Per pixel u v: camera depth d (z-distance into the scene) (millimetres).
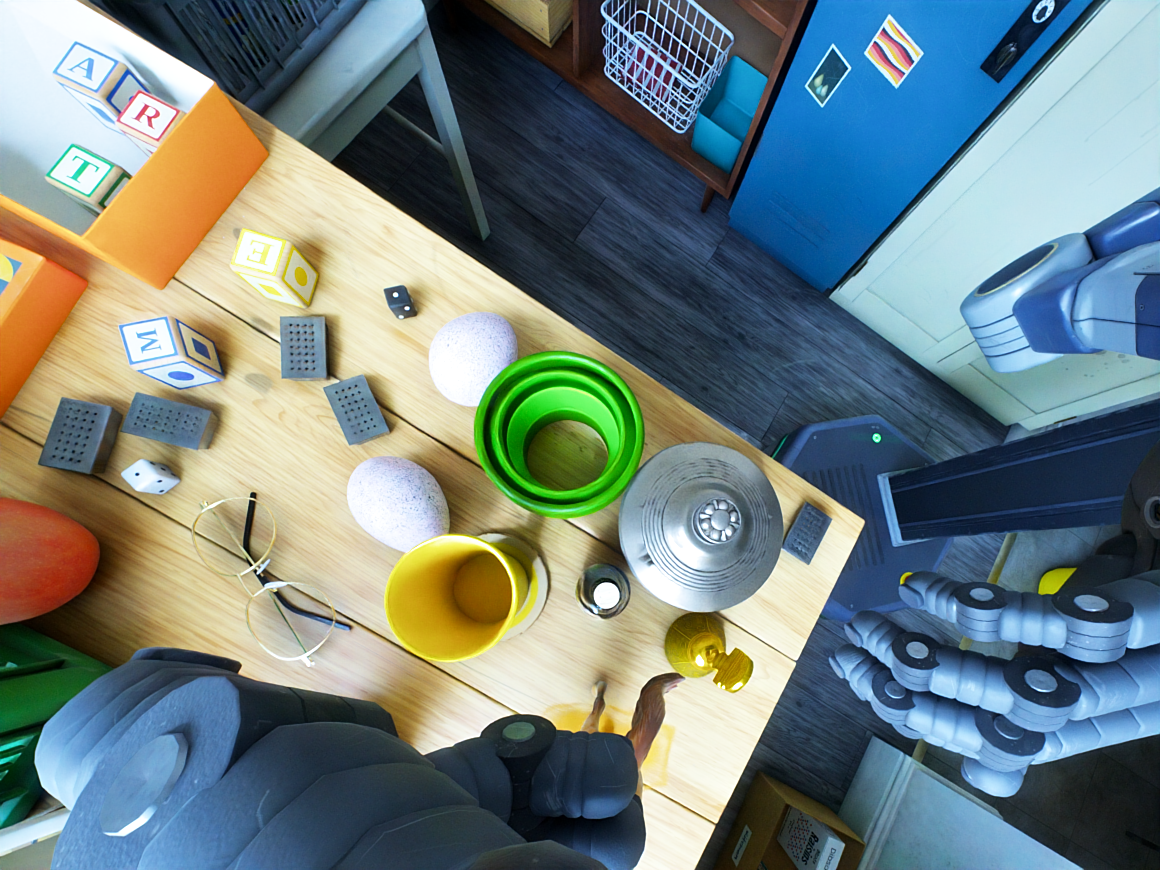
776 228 1093
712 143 1029
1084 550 1321
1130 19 566
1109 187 717
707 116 1067
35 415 278
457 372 273
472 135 1114
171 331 265
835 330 1244
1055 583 1230
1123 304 259
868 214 947
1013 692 105
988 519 715
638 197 1177
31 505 243
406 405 317
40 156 289
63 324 285
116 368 288
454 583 296
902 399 1261
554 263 1119
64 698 233
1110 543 152
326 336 308
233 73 580
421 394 320
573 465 334
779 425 1185
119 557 278
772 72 818
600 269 1139
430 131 1096
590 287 1129
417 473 272
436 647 219
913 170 834
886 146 824
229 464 294
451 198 1089
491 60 1142
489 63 1140
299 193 319
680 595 270
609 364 347
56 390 281
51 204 288
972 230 874
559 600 323
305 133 605
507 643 314
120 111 278
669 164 1203
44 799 260
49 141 291
